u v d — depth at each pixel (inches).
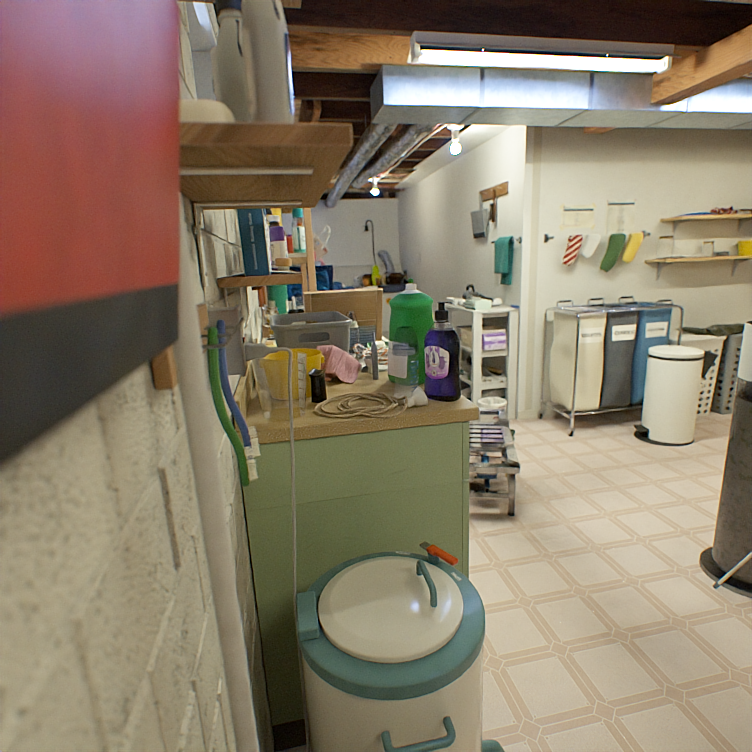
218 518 16.92
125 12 8.14
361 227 257.96
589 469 108.40
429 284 216.29
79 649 10.56
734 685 53.55
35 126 5.38
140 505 15.32
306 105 112.89
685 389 115.59
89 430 11.67
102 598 11.76
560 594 69.01
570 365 128.16
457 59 78.39
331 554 44.31
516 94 93.85
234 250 55.33
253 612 42.16
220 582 17.42
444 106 92.08
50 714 8.88
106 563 12.33
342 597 34.51
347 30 74.46
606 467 109.04
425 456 43.97
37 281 5.58
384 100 89.14
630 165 132.07
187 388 15.59
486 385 140.66
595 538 82.16
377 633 31.04
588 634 61.57
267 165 19.61
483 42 77.89
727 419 136.13
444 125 127.68
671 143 133.07
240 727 19.06
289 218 249.36
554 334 133.61
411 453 43.60
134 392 15.46
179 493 19.79
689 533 82.46
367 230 257.43
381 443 42.75
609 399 129.84
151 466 16.54
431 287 213.80
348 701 29.32
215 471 16.61
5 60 4.76
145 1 9.22
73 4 6.18
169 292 12.38
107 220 7.74
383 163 150.43
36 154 5.43
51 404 6.08
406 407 44.43
